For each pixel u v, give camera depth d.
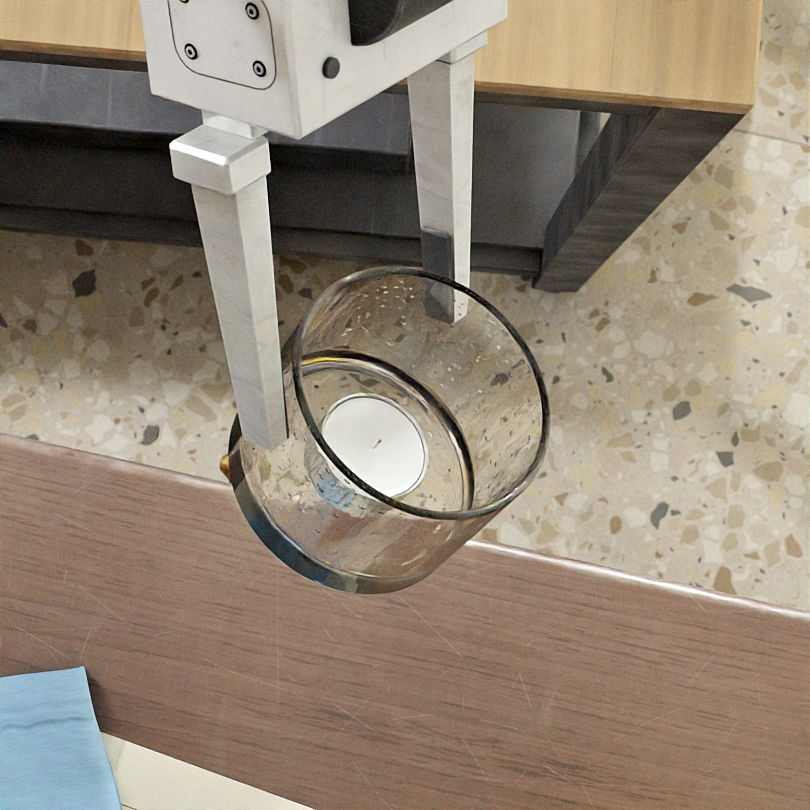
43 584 0.886
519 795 0.884
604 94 0.874
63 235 1.663
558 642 0.887
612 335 1.774
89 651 0.885
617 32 0.874
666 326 1.775
